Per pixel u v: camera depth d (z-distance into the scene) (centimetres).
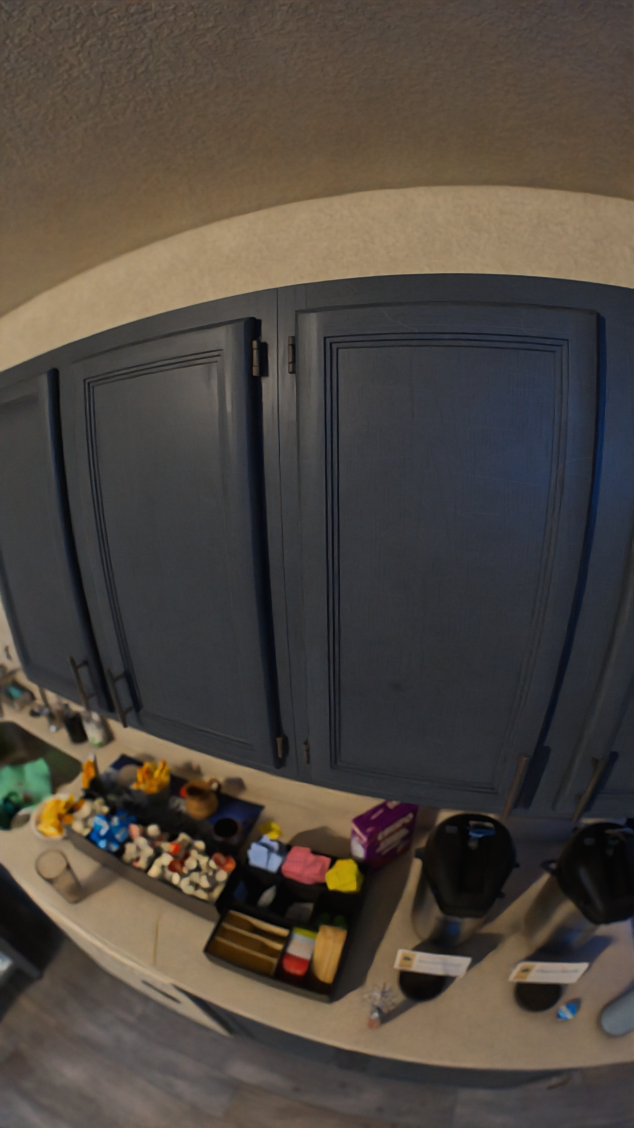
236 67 27.2
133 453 55.4
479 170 50.1
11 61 14.8
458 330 38.2
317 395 44.6
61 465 61.6
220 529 54.5
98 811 85.4
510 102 31.5
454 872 57.0
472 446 42.3
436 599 48.5
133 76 24.9
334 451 46.7
